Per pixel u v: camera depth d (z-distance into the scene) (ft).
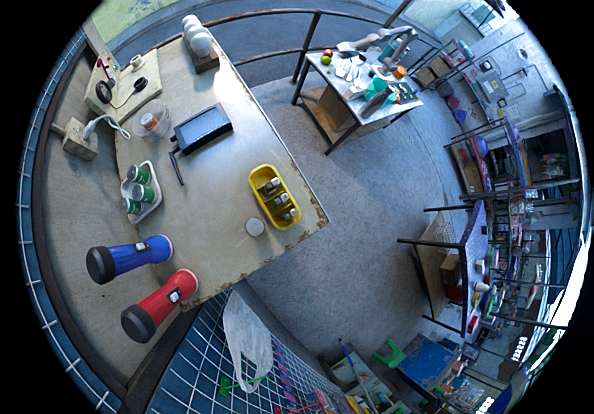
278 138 1.165
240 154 1.083
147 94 0.816
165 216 0.913
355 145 4.708
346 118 3.387
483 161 4.826
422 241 3.883
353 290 4.370
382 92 1.994
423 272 4.272
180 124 0.884
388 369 4.666
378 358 4.151
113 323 0.328
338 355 4.116
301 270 4.036
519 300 6.594
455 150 5.890
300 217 1.162
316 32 4.925
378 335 4.546
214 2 3.510
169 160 0.938
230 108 1.078
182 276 0.806
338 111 3.471
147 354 0.400
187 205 0.966
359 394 2.432
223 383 0.634
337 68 2.582
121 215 0.853
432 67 4.754
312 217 1.184
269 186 0.852
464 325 2.800
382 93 2.000
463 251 2.535
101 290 0.368
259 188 1.028
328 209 4.328
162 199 0.913
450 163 6.373
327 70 2.581
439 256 4.488
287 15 4.671
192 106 0.994
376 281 4.593
